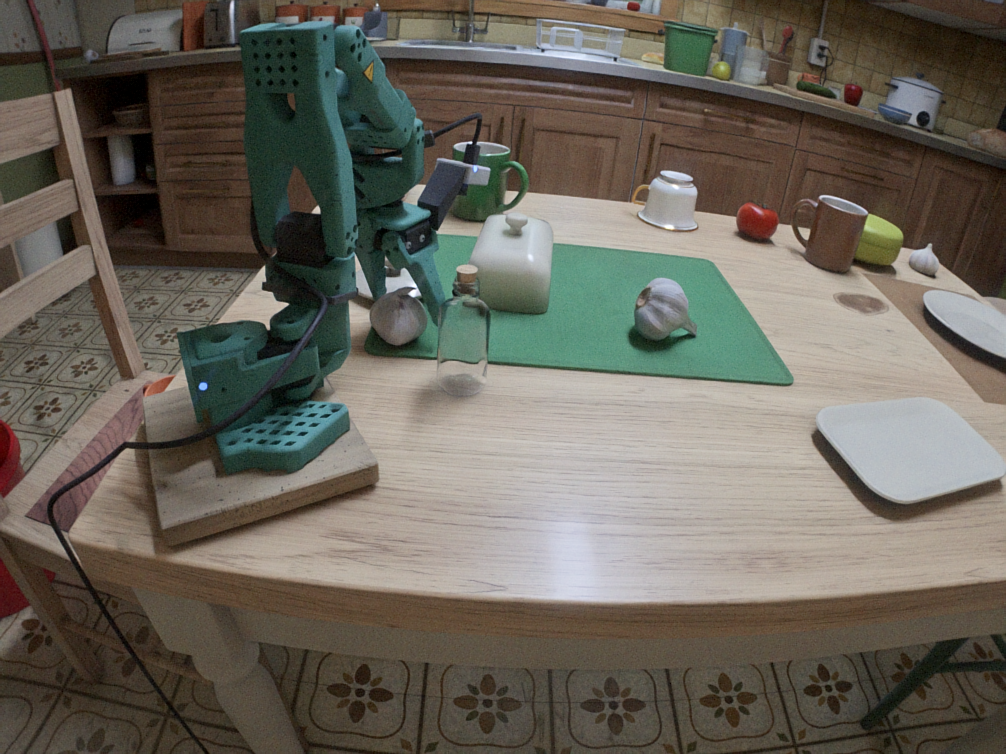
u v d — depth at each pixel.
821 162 1.999
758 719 0.951
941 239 2.138
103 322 0.865
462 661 0.424
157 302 2.071
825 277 0.774
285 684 0.952
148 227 2.375
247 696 0.463
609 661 0.425
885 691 0.982
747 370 0.532
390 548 0.336
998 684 0.980
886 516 0.382
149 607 0.367
